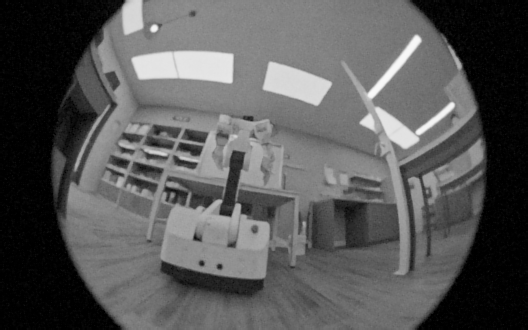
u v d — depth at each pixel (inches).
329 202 81.35
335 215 103.25
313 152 124.62
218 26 50.88
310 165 117.64
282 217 93.74
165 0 24.19
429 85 47.48
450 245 15.23
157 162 87.05
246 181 79.20
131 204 60.58
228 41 60.50
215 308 12.46
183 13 38.12
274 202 70.83
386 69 57.24
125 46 41.47
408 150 124.65
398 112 84.07
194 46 61.06
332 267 37.42
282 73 79.42
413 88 58.59
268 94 97.47
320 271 34.10
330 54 61.74
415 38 18.50
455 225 37.64
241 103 107.99
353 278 25.10
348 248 76.45
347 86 79.27
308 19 45.14
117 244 17.46
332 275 29.65
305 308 14.63
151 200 66.05
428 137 93.27
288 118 119.09
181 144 90.68
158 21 36.81
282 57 69.27
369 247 70.40
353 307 12.42
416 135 98.71
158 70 72.41
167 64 69.44
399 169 30.98
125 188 62.62
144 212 61.83
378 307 9.90
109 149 74.72
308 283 25.33
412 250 20.42
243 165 41.60
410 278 14.03
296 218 45.61
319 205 92.27
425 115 72.71
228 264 18.89
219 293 17.17
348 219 99.64
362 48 51.72
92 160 54.43
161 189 39.41
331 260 47.50
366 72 65.13
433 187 88.32
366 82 71.76
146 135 81.25
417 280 11.48
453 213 46.15
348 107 95.98
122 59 50.71
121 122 83.81
